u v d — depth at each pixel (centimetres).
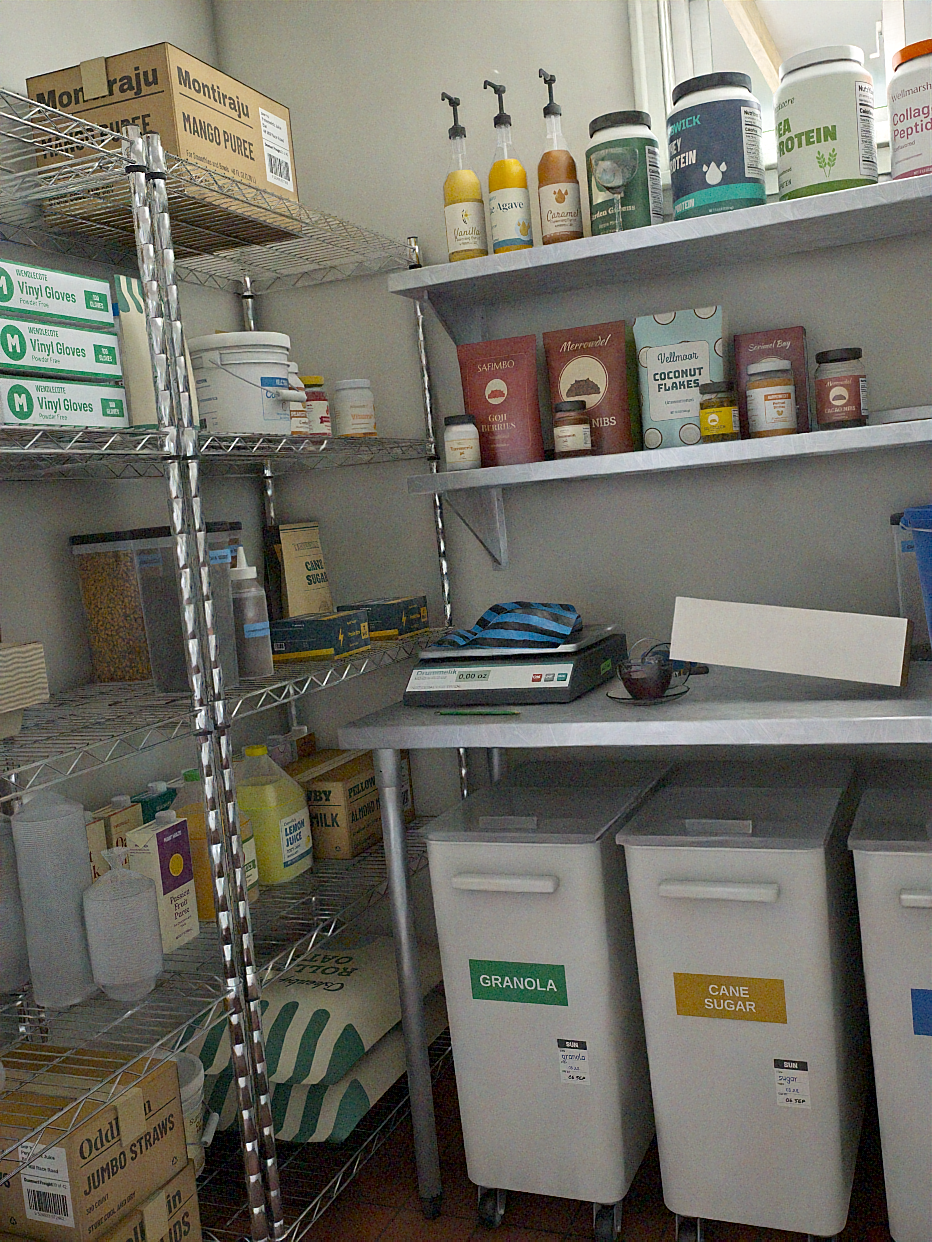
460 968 205.3
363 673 221.8
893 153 204.9
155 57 197.8
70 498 218.6
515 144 246.5
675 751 249.2
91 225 213.1
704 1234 205.0
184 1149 180.2
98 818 209.8
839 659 187.9
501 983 202.6
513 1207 217.8
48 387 156.8
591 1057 198.4
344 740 205.7
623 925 206.6
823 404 207.7
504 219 230.2
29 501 209.1
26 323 153.1
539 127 244.2
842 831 205.2
